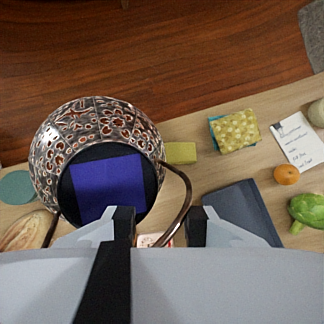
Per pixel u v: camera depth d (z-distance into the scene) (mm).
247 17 1583
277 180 619
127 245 55
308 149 667
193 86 1475
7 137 1333
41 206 590
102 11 1506
